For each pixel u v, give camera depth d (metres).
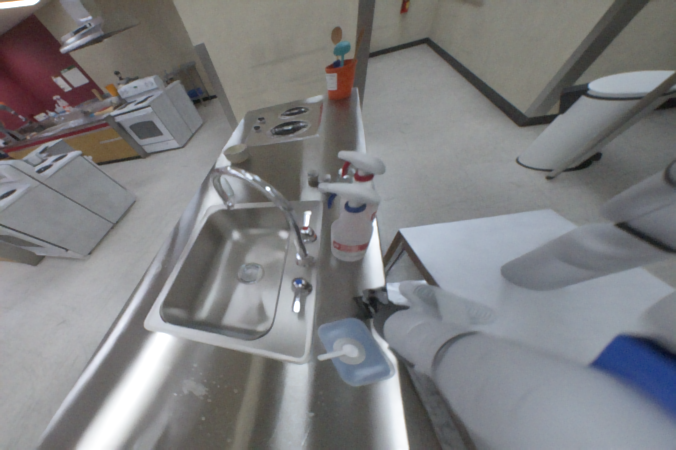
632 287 0.417
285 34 1.563
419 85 2.871
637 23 1.242
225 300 0.785
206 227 0.852
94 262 2.277
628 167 1.358
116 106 3.464
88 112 3.852
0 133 5.787
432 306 0.244
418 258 0.575
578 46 1.413
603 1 1.285
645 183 0.240
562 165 1.354
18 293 2.290
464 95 2.413
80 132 3.635
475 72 2.468
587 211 1.255
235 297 0.782
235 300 0.774
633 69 1.415
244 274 0.858
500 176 1.578
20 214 1.856
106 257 2.277
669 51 1.317
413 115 2.434
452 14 2.988
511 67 1.957
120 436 0.447
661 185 0.222
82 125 3.457
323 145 0.980
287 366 0.447
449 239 0.580
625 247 0.302
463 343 0.146
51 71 5.608
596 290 0.429
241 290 0.795
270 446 0.374
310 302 0.520
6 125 5.890
